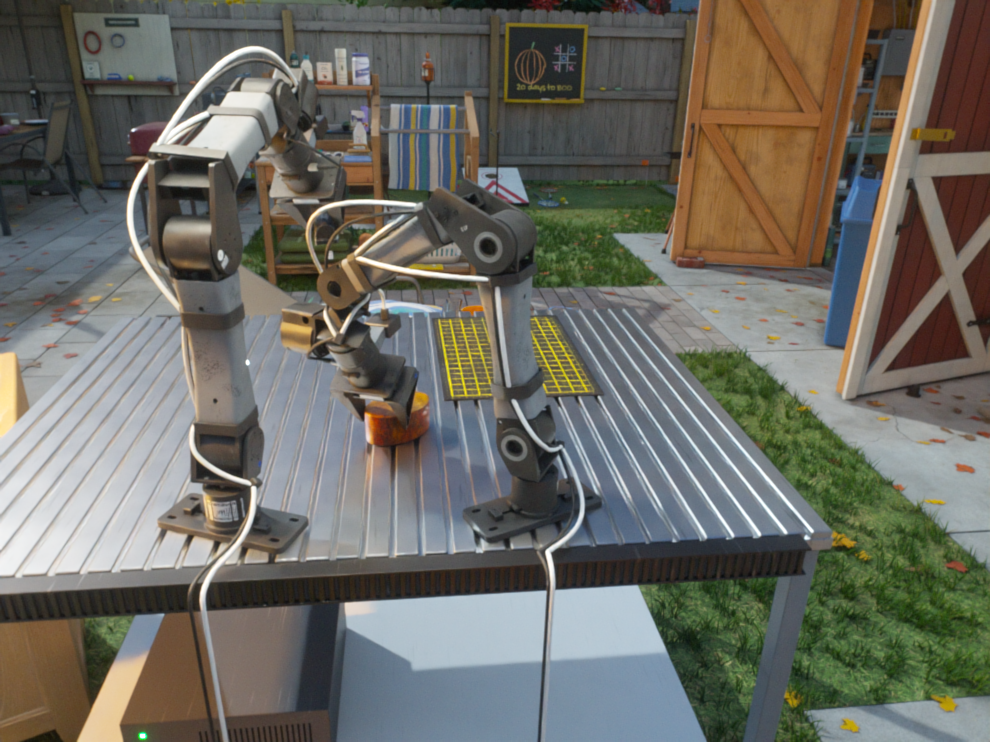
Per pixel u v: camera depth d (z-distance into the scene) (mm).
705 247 5573
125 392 1377
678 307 4664
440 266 4943
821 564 2352
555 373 1484
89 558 942
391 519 1043
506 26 8040
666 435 1259
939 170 3118
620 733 1480
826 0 4841
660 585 2220
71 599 894
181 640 1484
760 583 2206
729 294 4930
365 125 7985
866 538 2484
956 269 3389
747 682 1908
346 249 4870
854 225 3800
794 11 4892
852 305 3953
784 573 999
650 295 4889
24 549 948
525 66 8230
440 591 947
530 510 1011
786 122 5124
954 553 2418
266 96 948
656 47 8352
